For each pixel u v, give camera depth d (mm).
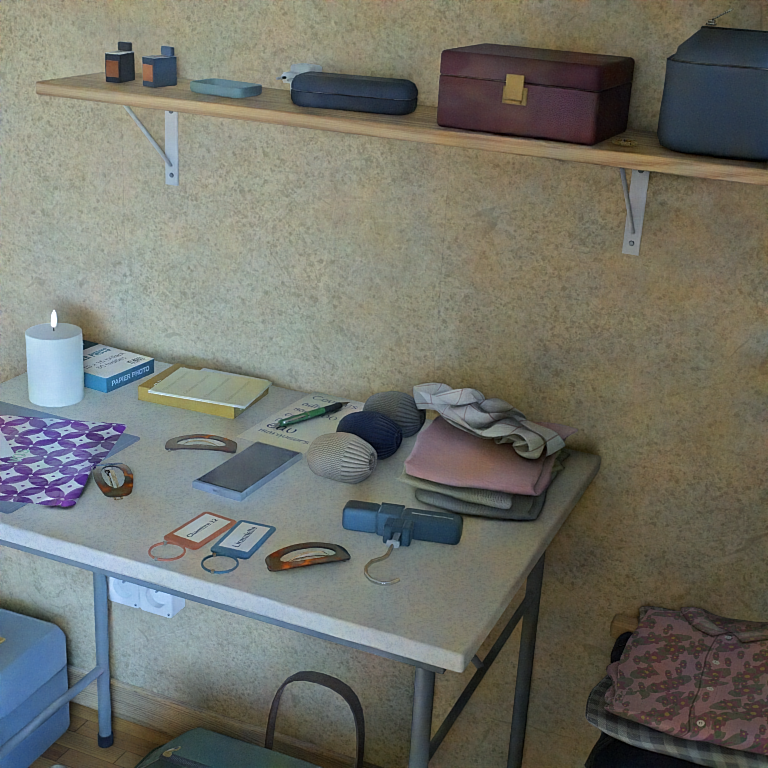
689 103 1341
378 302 1752
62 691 2135
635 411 1645
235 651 2069
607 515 1709
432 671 1247
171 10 1742
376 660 1953
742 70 1312
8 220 1980
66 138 1884
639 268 1582
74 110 1862
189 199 1828
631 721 1356
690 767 1339
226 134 1768
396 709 1967
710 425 1609
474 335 1707
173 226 1854
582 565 1750
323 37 1661
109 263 1925
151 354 1947
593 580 1750
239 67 1726
